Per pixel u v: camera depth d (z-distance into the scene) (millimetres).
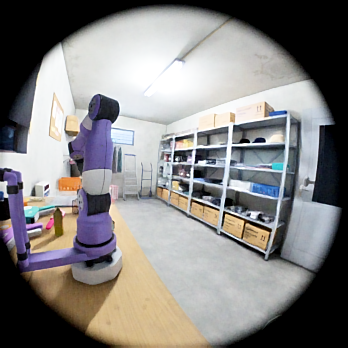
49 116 1488
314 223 1449
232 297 1160
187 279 1402
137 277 370
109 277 341
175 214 3433
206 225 2898
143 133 4745
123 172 4602
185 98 2872
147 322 242
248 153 2448
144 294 315
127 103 3331
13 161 769
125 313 256
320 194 290
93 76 2122
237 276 1450
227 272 1522
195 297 1169
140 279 364
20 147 953
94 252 324
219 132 2983
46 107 1330
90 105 301
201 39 1297
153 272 398
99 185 325
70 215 728
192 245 2101
